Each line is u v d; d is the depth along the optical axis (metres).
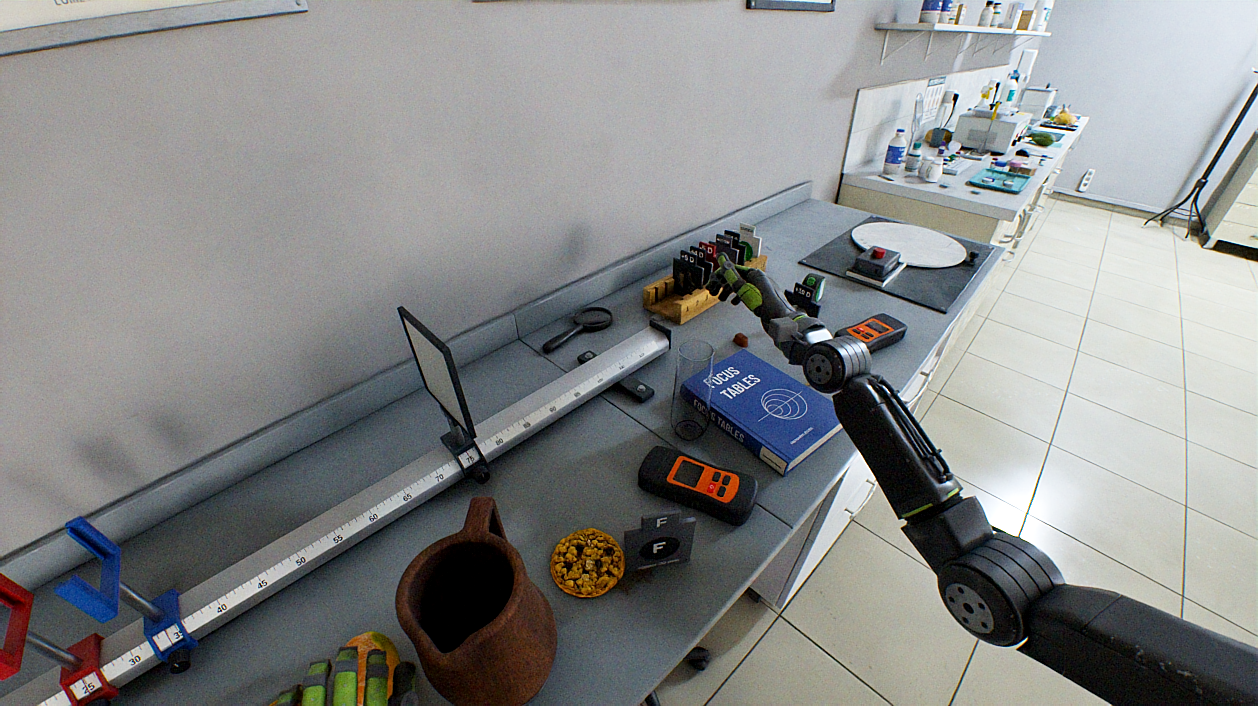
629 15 0.809
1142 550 1.235
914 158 1.648
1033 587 0.365
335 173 0.618
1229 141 2.711
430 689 0.438
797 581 1.106
